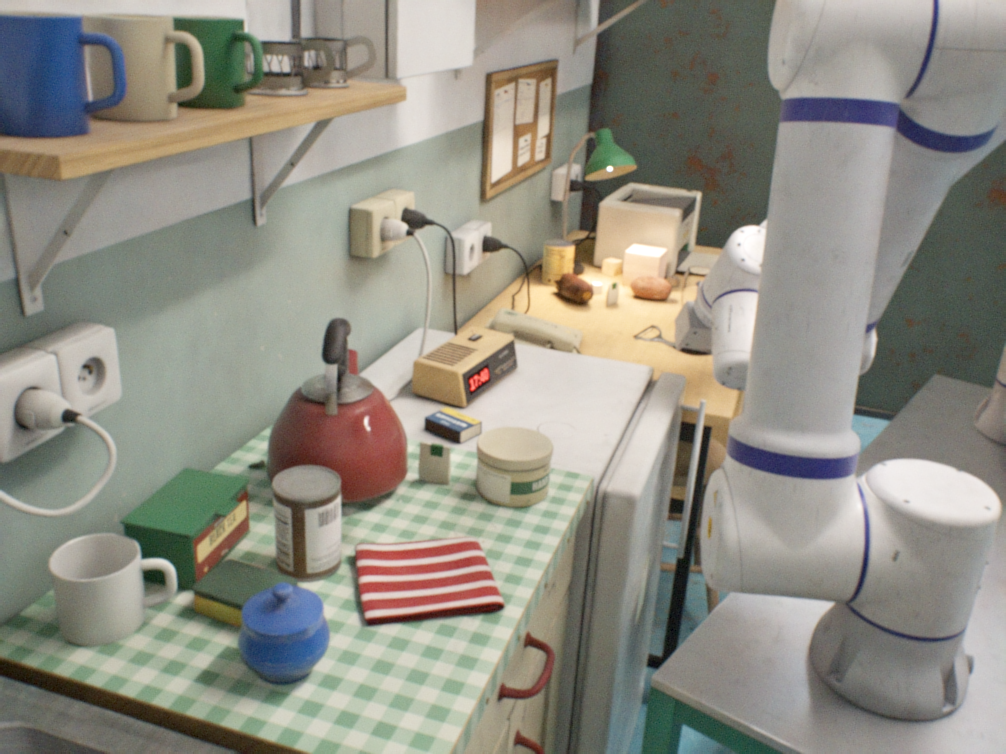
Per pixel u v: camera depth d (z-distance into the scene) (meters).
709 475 2.242
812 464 1.115
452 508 1.239
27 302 0.931
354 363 1.327
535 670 1.259
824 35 1.026
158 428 1.177
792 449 1.115
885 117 1.052
